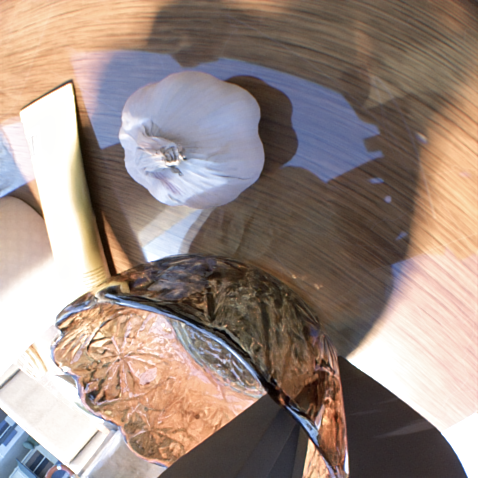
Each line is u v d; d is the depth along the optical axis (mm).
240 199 112
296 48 52
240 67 66
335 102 62
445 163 54
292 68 59
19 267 183
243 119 65
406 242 84
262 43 55
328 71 54
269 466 71
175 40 64
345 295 118
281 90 68
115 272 196
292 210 104
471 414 110
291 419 84
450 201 62
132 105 66
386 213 82
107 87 92
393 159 66
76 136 116
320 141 76
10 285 181
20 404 1850
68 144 119
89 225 153
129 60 77
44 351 433
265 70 64
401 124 55
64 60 83
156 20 57
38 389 1939
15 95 109
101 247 170
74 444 1787
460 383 105
